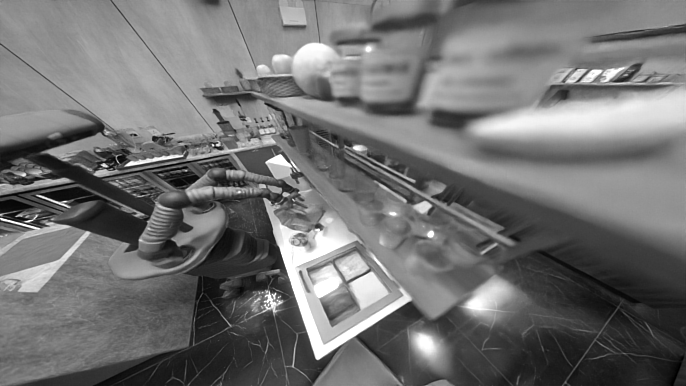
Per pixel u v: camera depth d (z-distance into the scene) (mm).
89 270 879
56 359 653
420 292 294
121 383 1019
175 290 1272
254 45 1833
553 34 95
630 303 1223
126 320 912
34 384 672
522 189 81
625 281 1178
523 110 2712
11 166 1648
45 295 708
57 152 1786
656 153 101
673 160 93
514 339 1093
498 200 92
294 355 1083
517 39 100
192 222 887
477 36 110
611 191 74
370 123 198
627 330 1102
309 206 1108
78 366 692
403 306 1279
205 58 1748
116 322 870
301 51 383
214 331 1209
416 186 511
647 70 1820
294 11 1735
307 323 606
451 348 1073
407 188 465
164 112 1917
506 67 111
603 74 1982
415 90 201
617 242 63
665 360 985
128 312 938
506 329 1137
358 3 1947
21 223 1725
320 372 1015
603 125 80
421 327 1169
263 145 2158
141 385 1007
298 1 1686
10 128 371
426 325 1177
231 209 2367
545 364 996
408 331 1154
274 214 1109
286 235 952
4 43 1257
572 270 1434
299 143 796
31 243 922
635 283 1143
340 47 2187
